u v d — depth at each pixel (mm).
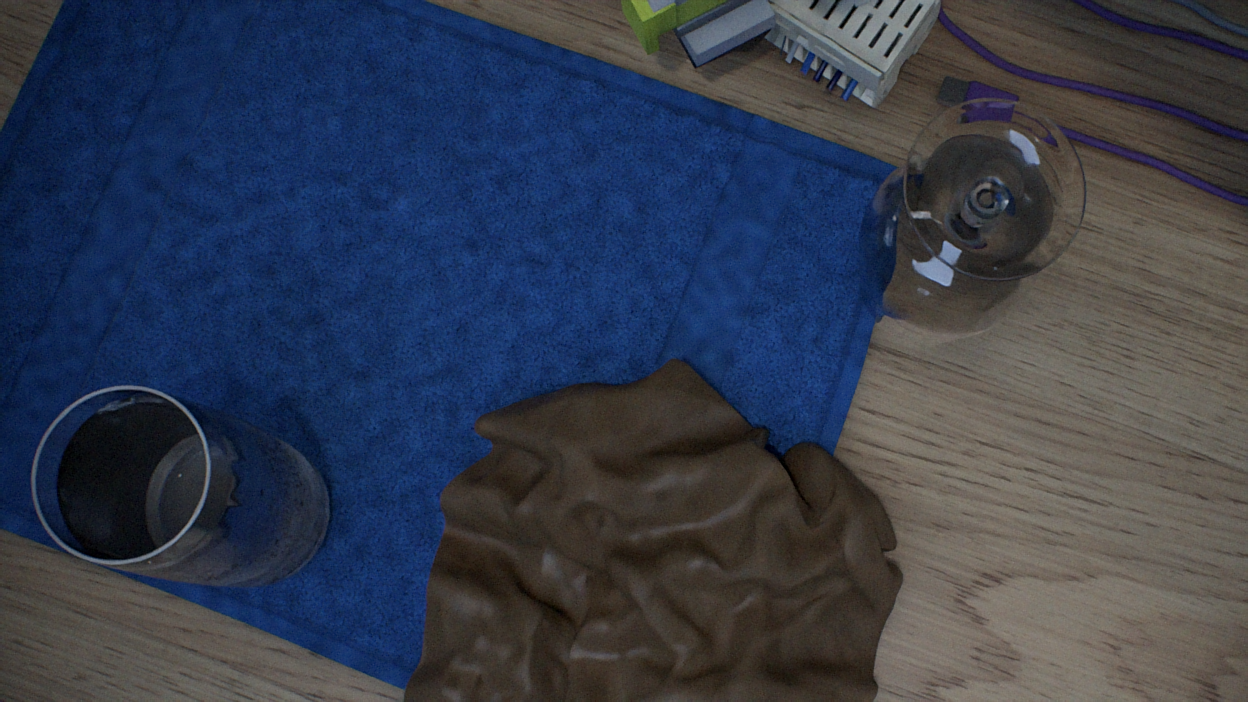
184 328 651
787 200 661
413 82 671
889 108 673
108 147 665
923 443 646
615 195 661
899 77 675
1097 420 648
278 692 628
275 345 650
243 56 673
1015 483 643
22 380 647
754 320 651
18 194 662
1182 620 633
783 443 642
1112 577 636
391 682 624
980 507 641
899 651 631
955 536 639
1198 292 658
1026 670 629
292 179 663
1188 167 668
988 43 678
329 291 654
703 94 674
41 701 627
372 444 642
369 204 661
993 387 650
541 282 654
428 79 671
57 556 638
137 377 647
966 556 638
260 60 672
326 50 673
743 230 658
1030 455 645
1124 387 650
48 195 661
